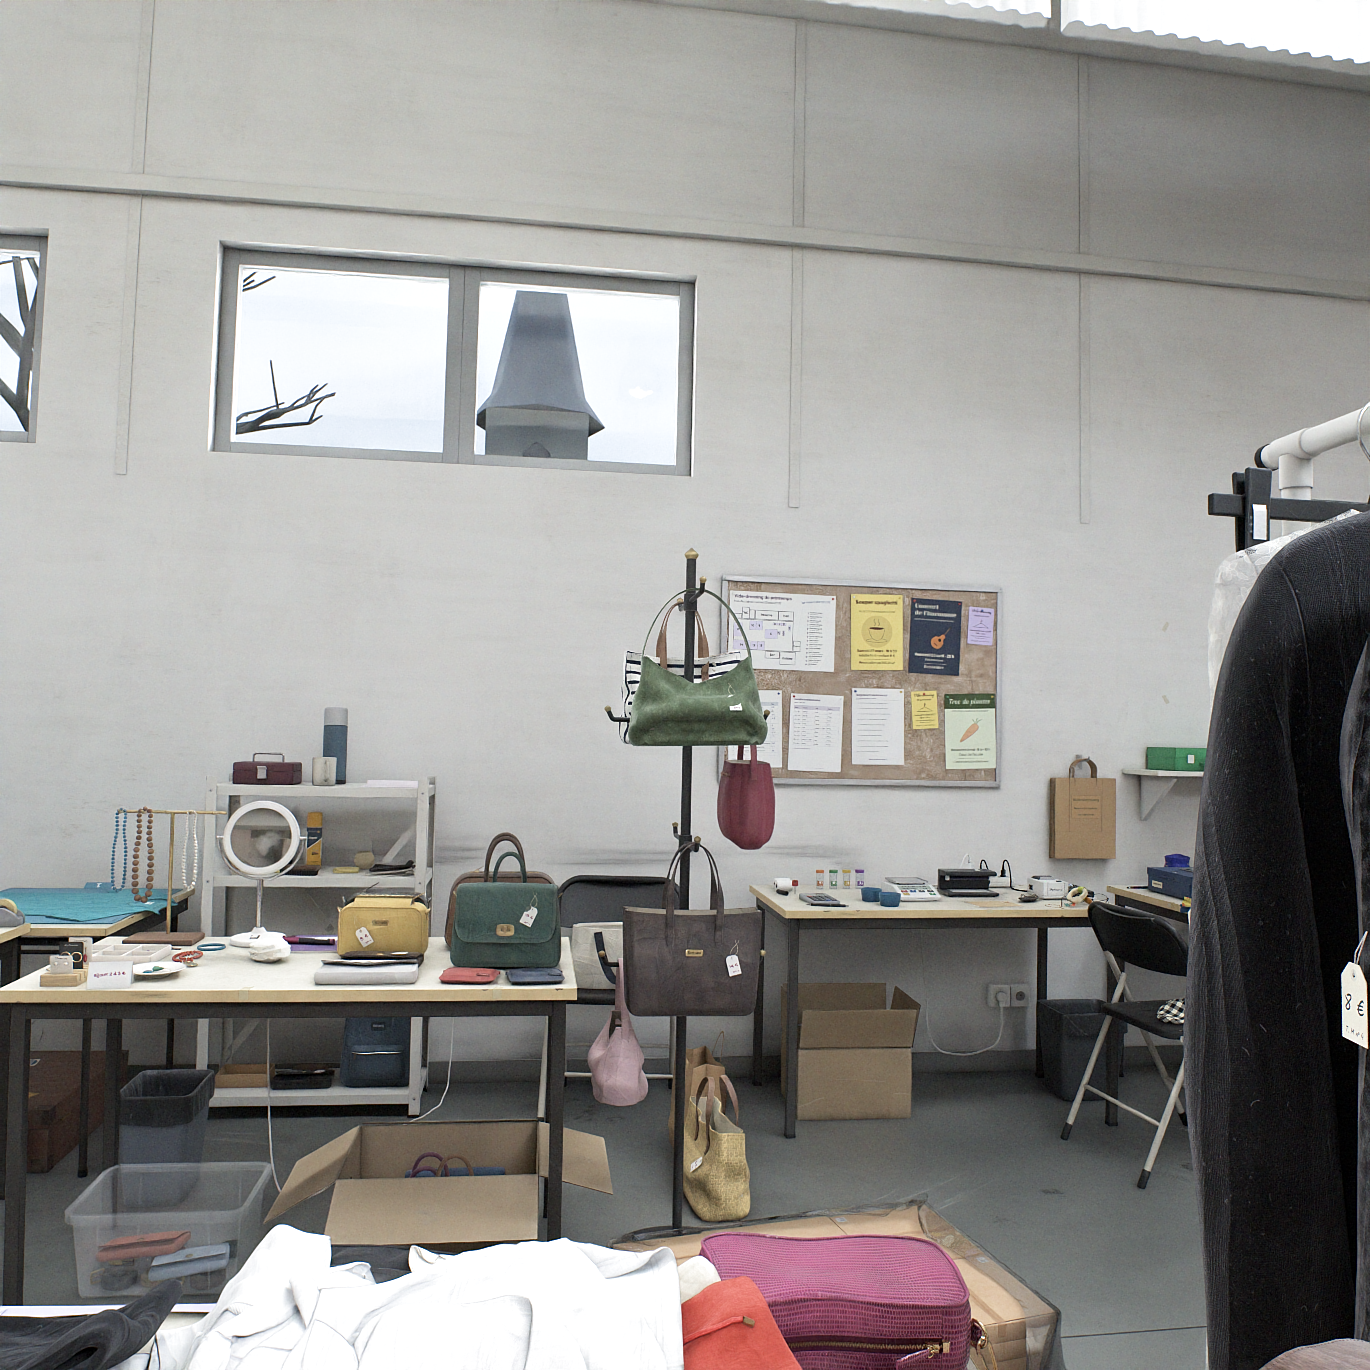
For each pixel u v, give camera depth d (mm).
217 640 3901
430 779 3920
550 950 2525
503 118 4124
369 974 2339
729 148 4244
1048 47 4434
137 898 2715
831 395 4260
